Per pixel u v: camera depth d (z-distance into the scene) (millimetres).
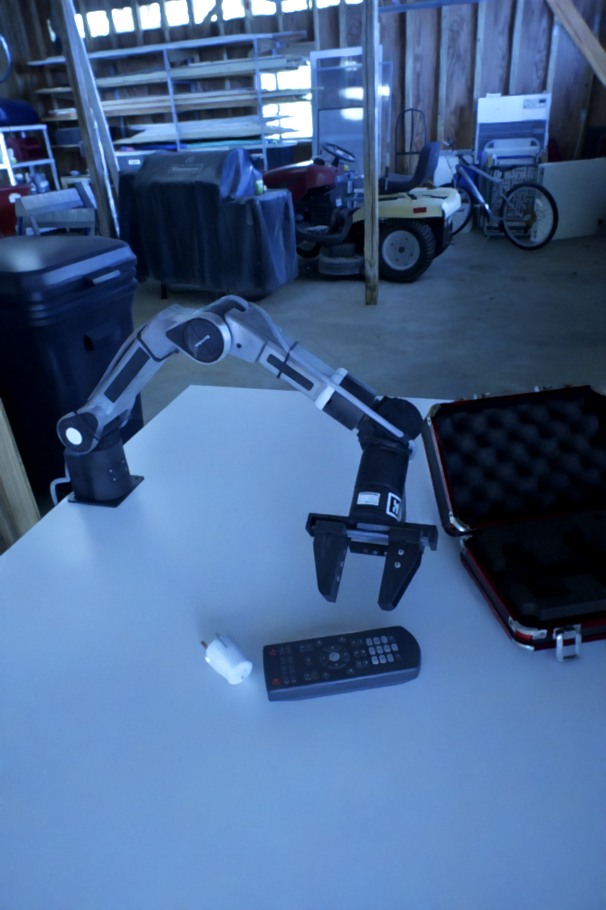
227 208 4692
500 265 5785
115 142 8381
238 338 739
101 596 767
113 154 5473
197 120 8442
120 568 813
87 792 542
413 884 462
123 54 7871
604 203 6614
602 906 442
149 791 539
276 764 554
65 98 8630
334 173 5552
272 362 746
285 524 877
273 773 547
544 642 629
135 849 497
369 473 705
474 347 3909
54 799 538
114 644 695
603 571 692
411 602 724
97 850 498
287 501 929
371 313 4695
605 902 444
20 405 2389
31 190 8774
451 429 846
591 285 4991
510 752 550
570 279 5192
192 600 750
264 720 595
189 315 774
